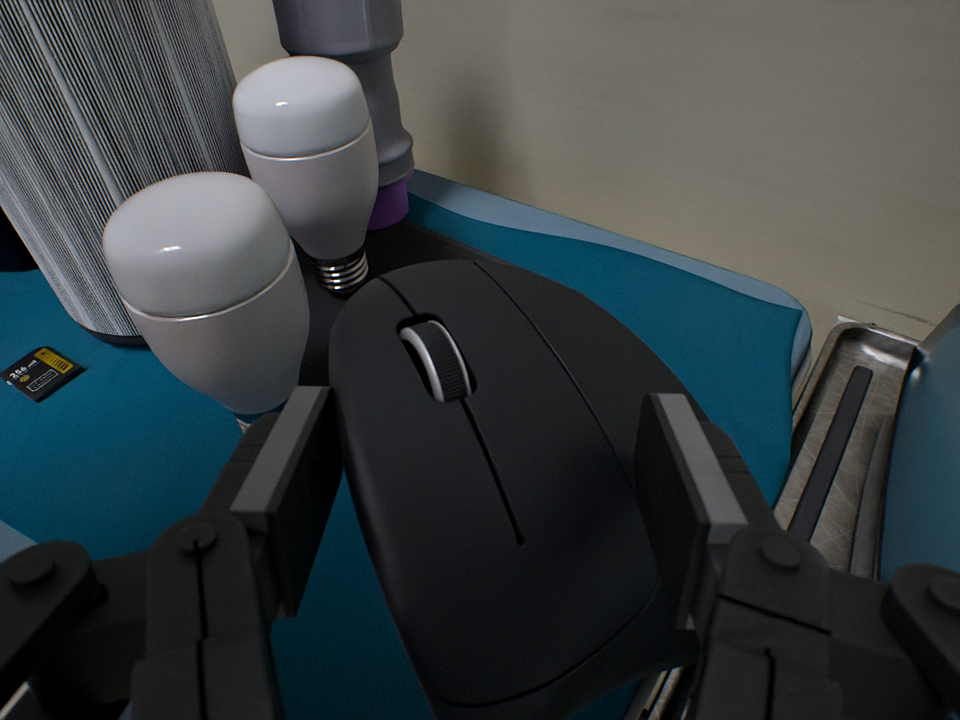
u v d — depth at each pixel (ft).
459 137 1.411
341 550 0.711
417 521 0.349
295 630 0.647
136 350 0.973
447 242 1.117
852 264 1.055
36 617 0.234
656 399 0.378
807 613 0.238
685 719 0.268
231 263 0.573
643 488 0.392
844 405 0.858
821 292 1.118
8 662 0.218
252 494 0.301
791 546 0.262
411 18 1.296
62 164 0.744
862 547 0.681
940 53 0.819
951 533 0.543
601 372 0.443
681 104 1.069
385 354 0.404
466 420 0.384
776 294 0.993
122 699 0.270
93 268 0.848
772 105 0.983
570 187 1.311
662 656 0.449
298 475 0.326
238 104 0.772
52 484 0.795
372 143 0.851
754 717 0.186
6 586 0.246
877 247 1.015
